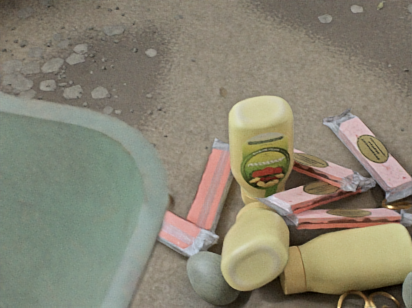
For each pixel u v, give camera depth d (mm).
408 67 1599
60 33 1703
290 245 1384
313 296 1327
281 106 1320
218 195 1429
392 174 1427
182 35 1681
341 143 1501
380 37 1649
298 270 1292
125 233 696
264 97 1333
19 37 1702
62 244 766
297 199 1338
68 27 1712
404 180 1418
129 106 1579
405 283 1260
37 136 731
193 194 1454
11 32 1712
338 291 1298
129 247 642
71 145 726
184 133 1534
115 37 1688
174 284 1353
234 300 1330
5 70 1648
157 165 686
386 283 1303
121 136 706
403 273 1296
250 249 1215
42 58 1664
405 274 1298
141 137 705
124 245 693
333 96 1567
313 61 1621
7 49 1684
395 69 1598
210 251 1385
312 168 1406
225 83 1600
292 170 1472
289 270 1291
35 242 777
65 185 743
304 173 1420
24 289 802
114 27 1702
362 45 1639
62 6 1749
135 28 1700
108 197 721
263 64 1623
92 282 745
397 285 1330
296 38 1660
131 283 624
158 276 1363
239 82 1600
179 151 1510
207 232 1362
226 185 1441
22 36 1704
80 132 718
